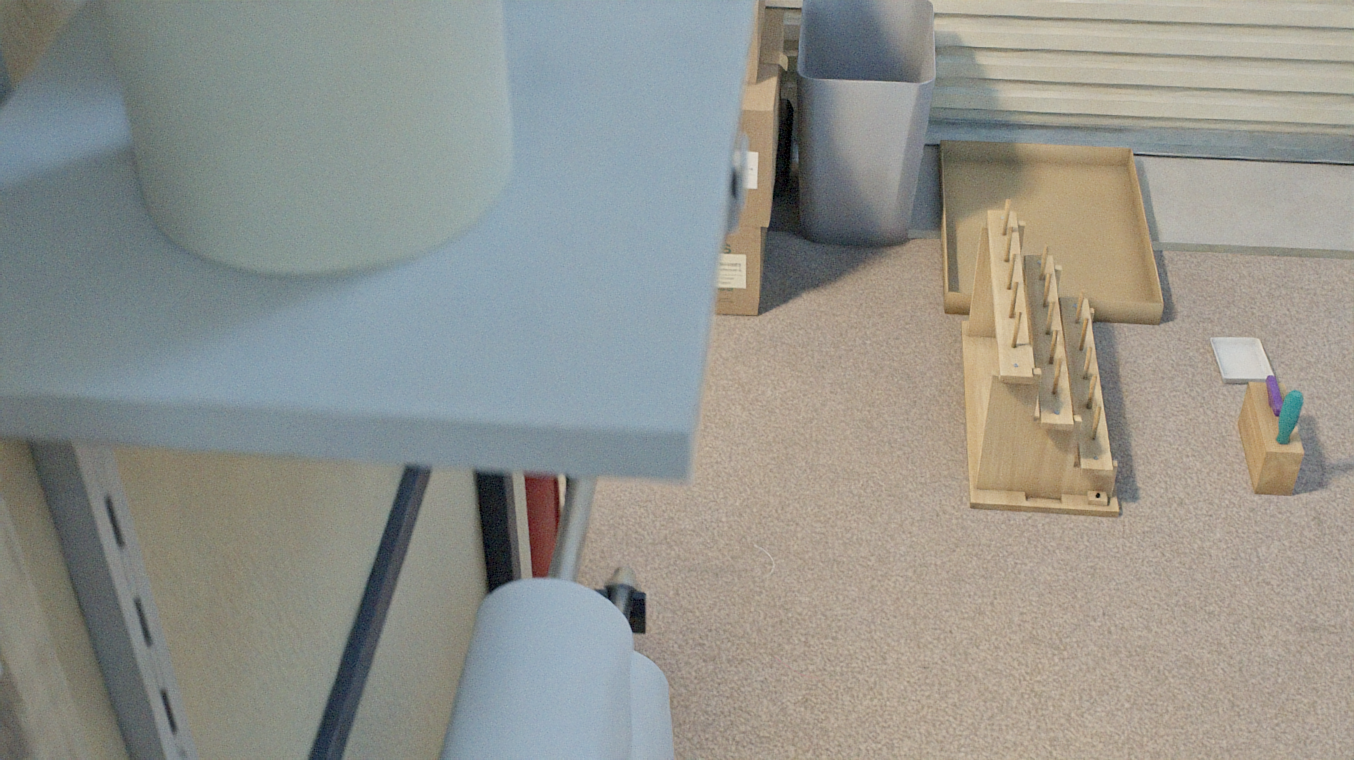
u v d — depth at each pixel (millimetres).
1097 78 3609
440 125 421
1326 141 3642
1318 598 2657
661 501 2852
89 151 480
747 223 3115
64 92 507
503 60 445
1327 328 3195
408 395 394
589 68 514
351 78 400
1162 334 3188
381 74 402
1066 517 2808
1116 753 2428
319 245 425
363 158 413
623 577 1444
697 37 528
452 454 394
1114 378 3089
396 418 389
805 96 3218
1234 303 3260
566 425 385
